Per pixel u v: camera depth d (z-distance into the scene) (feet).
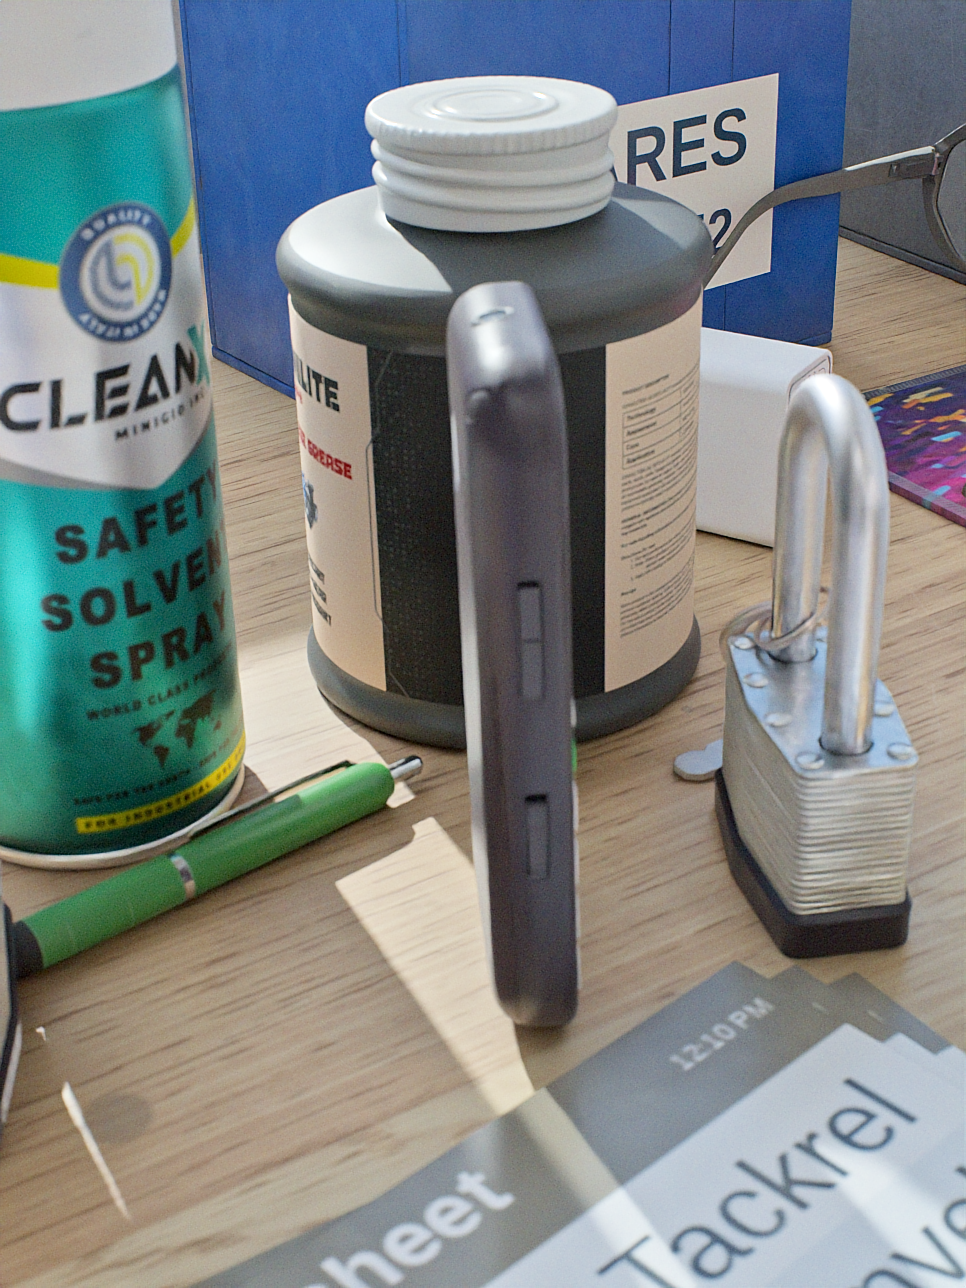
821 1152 0.967
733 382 1.556
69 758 1.186
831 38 1.875
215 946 1.160
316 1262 0.912
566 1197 0.945
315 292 1.236
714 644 1.472
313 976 1.132
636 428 1.264
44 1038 1.089
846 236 2.355
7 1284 0.929
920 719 1.368
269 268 1.890
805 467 1.124
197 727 1.224
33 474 1.095
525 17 1.648
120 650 1.162
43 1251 0.948
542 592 0.923
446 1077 1.053
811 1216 0.929
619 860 1.227
